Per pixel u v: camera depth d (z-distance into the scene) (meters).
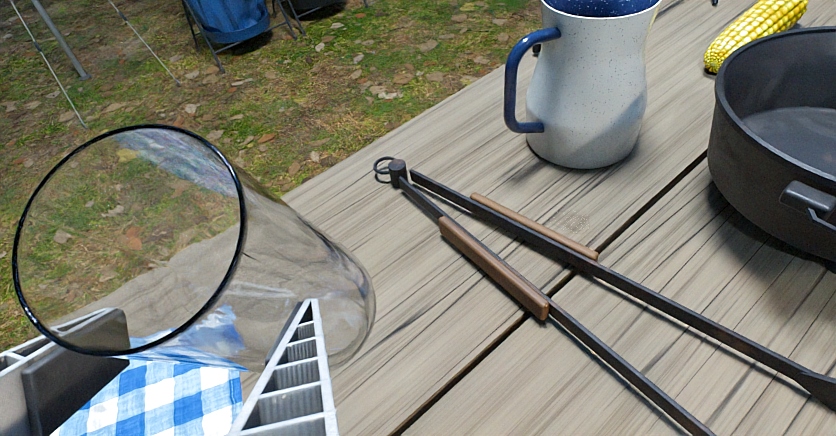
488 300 0.409
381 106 2.025
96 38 2.819
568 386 0.352
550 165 0.514
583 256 0.404
